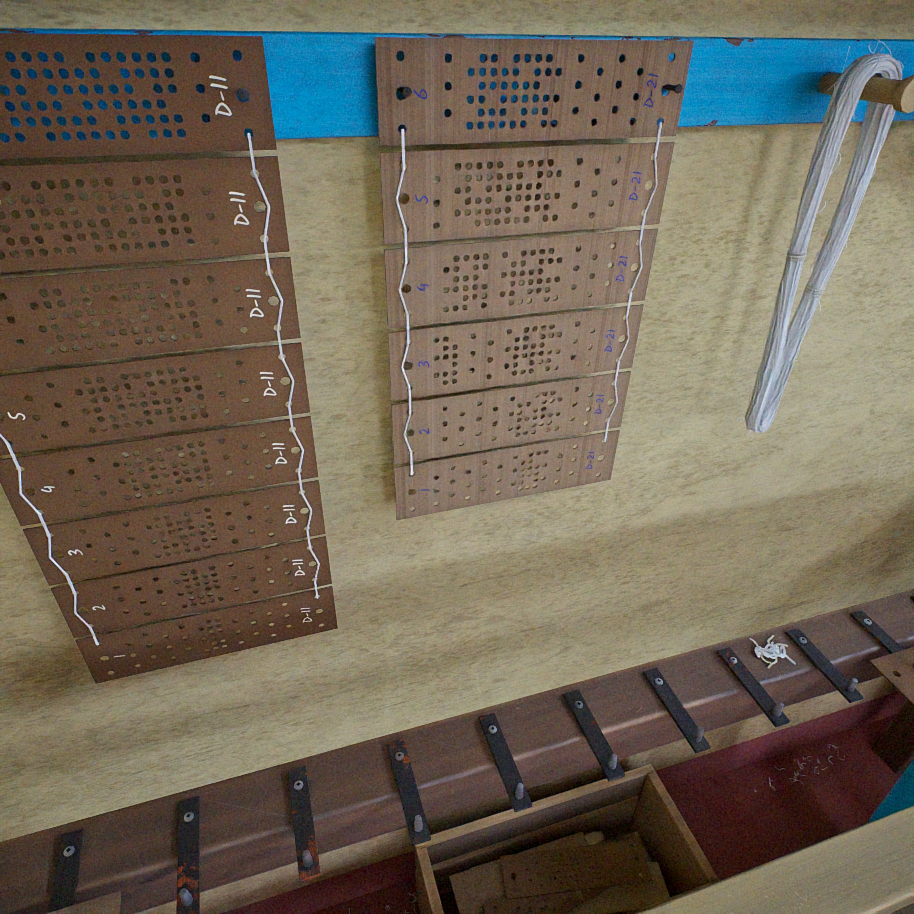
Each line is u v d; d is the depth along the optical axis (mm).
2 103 369
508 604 812
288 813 405
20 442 477
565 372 595
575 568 814
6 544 558
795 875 379
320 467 614
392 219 471
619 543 814
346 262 516
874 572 1056
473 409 586
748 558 921
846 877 379
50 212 404
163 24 401
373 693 826
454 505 643
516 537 750
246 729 789
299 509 587
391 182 457
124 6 390
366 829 428
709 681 491
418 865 1002
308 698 793
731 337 684
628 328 588
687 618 958
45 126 380
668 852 1078
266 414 525
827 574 1013
